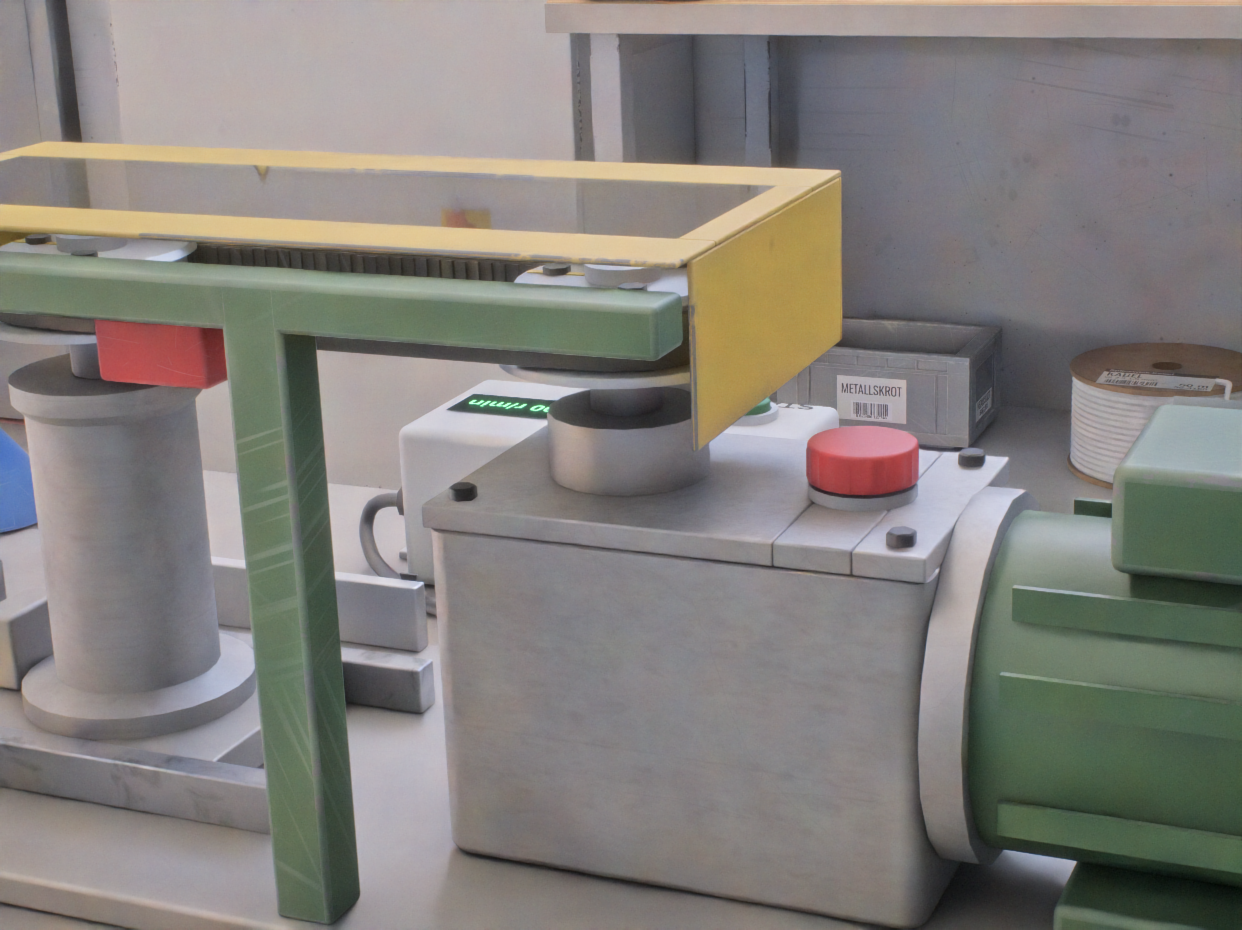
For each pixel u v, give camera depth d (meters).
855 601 0.620
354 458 3.452
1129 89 3.275
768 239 0.642
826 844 0.648
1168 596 0.605
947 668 0.612
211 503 1.108
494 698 0.681
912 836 0.637
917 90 3.405
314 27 3.251
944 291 3.484
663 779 0.664
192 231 0.642
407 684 0.812
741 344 0.628
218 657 0.800
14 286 0.639
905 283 3.506
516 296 0.576
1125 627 0.598
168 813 0.739
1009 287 3.439
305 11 3.249
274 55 3.293
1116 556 0.601
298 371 0.617
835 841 0.646
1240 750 0.587
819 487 0.654
